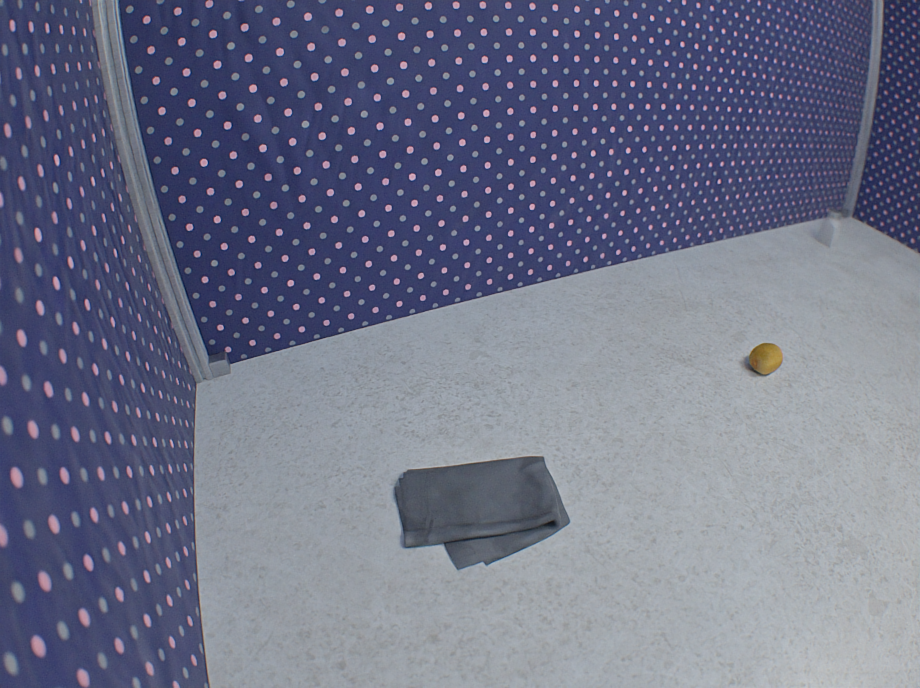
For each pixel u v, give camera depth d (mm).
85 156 378
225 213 619
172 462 482
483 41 628
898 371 628
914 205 1010
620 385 658
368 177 677
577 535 470
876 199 1139
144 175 519
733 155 935
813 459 511
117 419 363
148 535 352
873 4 847
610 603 404
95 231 392
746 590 391
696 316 792
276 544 472
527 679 352
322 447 589
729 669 329
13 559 162
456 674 359
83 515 254
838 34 866
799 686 296
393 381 689
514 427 605
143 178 520
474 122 693
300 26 527
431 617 406
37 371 243
